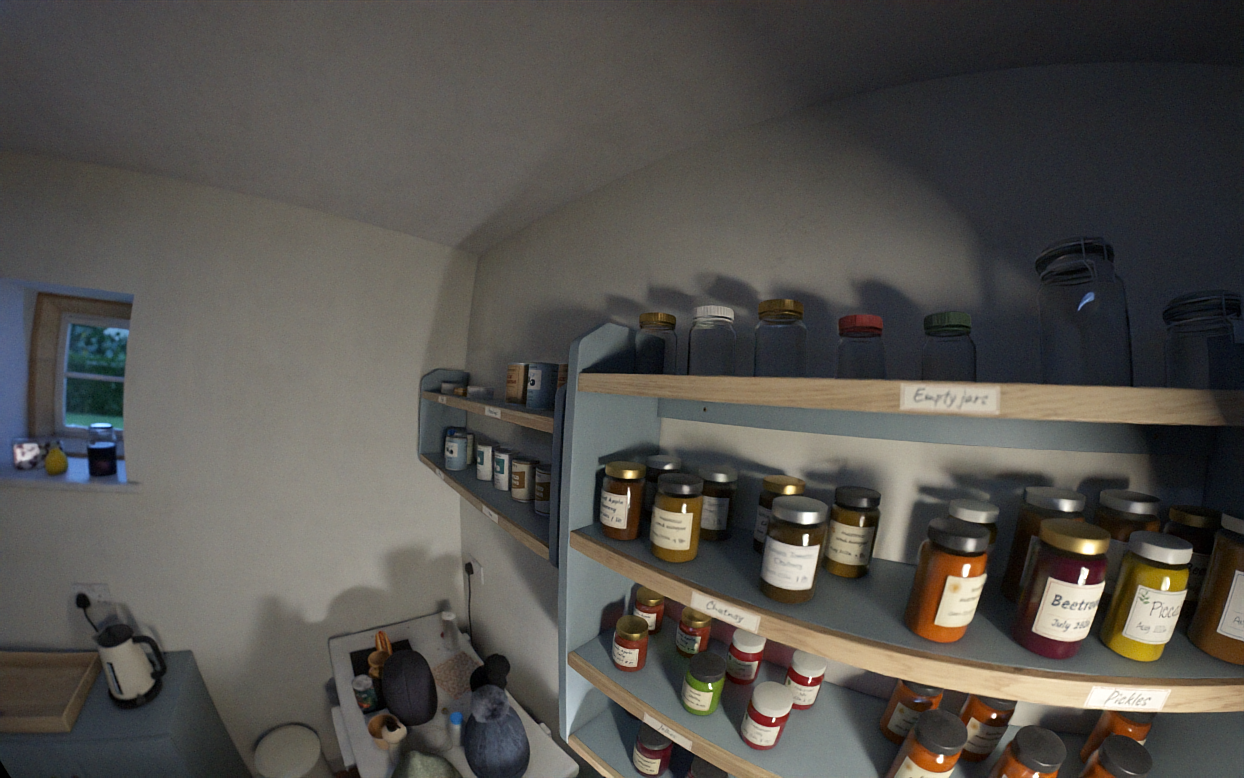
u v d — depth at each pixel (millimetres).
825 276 485
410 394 1204
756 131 571
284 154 551
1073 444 220
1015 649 150
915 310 392
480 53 417
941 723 187
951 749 152
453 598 1296
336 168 669
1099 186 185
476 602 1243
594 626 538
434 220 1054
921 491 368
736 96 509
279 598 738
